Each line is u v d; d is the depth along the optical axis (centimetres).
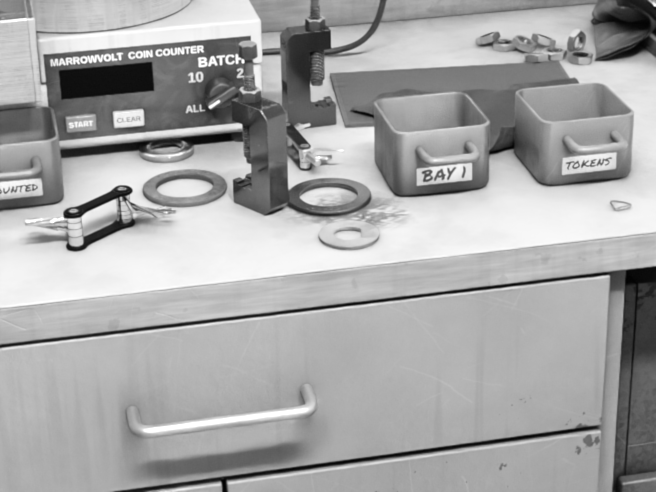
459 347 142.0
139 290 133.2
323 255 138.2
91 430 137.8
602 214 144.2
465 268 138.6
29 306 131.8
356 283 137.1
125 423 138.2
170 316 134.7
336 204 147.0
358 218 144.5
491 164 154.5
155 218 145.4
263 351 138.1
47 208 147.8
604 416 150.4
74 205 148.3
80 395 136.2
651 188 148.8
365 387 141.7
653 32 184.9
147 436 134.6
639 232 140.8
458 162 143.9
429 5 192.6
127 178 153.4
